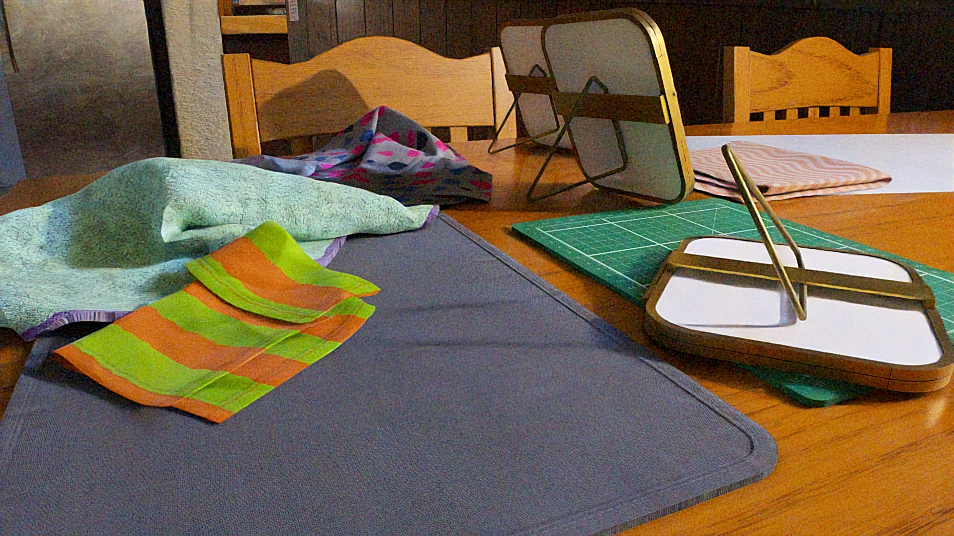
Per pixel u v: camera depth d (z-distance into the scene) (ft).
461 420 0.702
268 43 12.014
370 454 0.645
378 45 2.569
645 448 0.651
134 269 1.059
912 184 1.805
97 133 10.868
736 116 3.221
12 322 0.863
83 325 0.928
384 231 1.304
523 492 0.591
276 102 2.455
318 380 0.783
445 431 0.682
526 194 1.695
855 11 10.747
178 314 0.917
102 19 10.390
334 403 0.734
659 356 0.856
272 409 0.722
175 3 11.021
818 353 0.774
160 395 0.729
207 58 11.494
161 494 0.585
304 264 1.052
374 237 1.320
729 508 0.580
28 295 0.920
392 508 0.571
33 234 1.097
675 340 0.846
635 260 1.182
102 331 0.845
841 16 10.649
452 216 1.500
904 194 1.696
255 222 1.148
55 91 10.427
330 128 2.551
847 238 1.333
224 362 0.792
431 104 2.696
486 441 0.665
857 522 0.558
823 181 1.663
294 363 0.814
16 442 0.657
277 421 0.700
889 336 0.820
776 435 0.685
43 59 10.220
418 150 2.094
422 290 1.052
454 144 2.433
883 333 0.829
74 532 0.537
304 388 0.765
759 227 0.835
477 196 1.620
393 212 1.283
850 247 1.247
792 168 1.864
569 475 0.613
